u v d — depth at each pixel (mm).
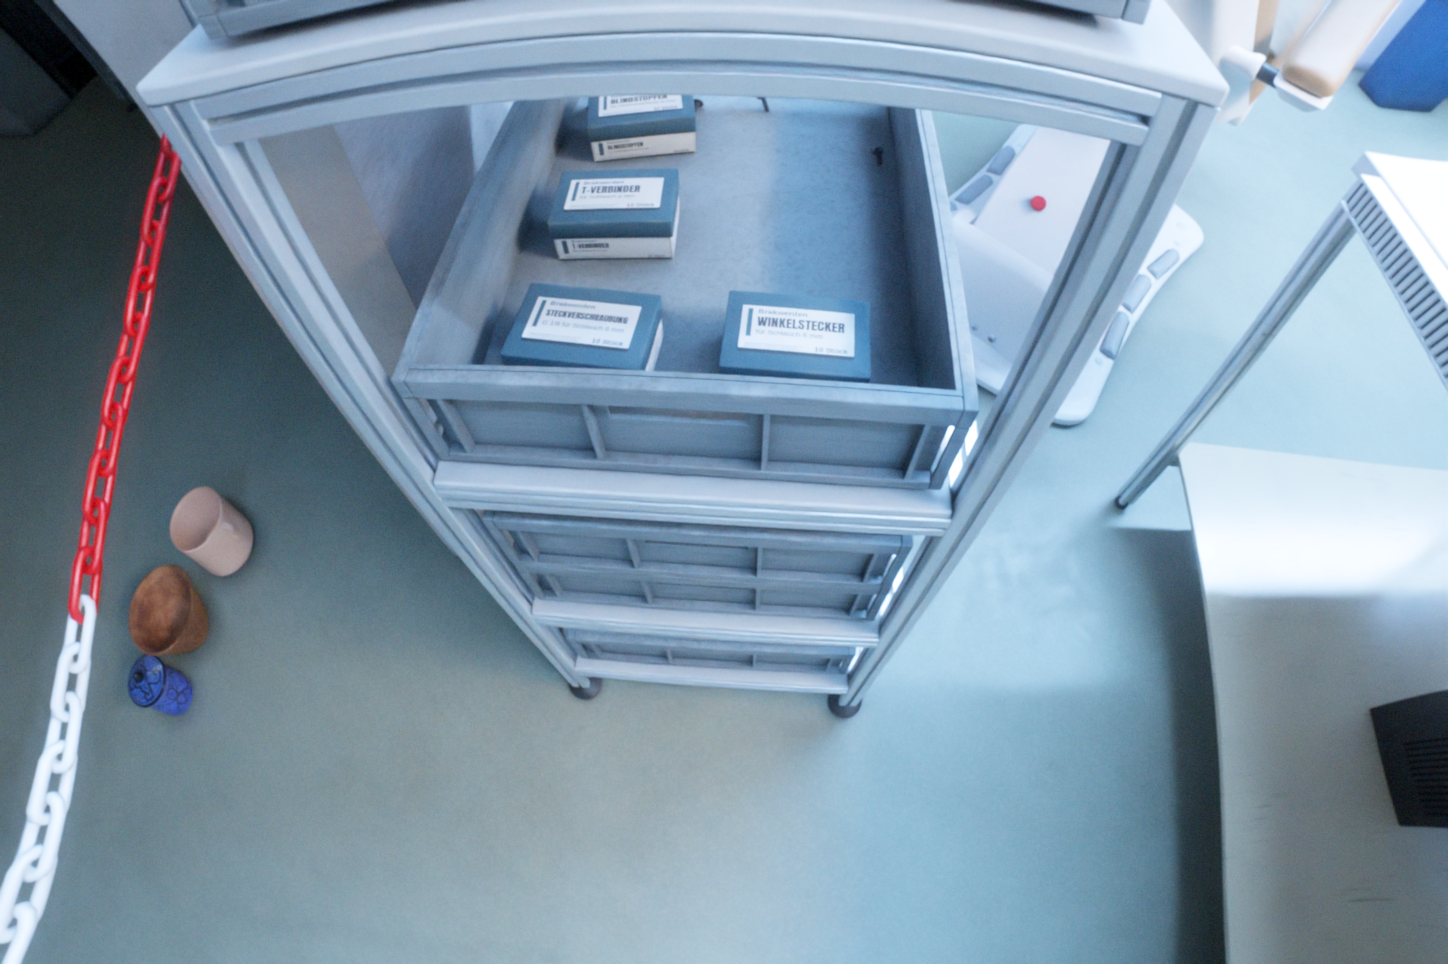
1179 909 1037
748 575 764
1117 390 1564
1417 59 2164
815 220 706
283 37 248
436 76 265
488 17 235
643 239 659
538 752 1221
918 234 623
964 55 237
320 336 414
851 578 761
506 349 571
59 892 1037
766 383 482
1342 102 2340
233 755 1190
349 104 265
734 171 744
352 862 1111
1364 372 1610
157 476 1493
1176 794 1143
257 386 1608
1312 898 837
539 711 1255
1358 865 854
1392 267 589
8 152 2323
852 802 1177
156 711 1220
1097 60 226
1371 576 1089
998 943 1044
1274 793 922
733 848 1144
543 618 894
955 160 1942
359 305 746
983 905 1080
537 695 1269
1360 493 1175
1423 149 2185
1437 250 559
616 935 1072
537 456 575
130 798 1128
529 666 1294
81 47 2171
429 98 266
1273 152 2102
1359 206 629
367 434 519
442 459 598
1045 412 436
